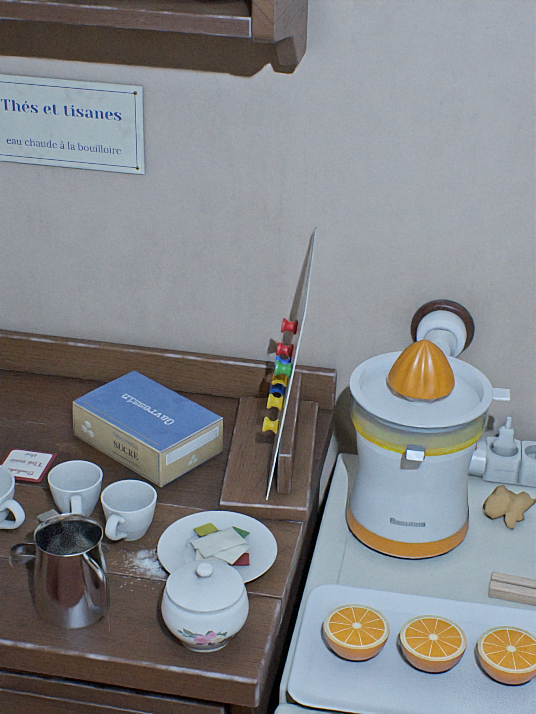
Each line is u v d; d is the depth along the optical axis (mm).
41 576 1348
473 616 1462
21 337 1801
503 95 1516
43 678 1392
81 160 1662
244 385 1768
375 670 1385
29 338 1799
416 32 1500
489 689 1364
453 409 1491
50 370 1819
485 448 1702
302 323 1410
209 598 1305
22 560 1456
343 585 1491
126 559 1470
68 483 1556
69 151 1659
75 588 1341
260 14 1286
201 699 1369
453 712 1334
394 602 1477
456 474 1506
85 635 1358
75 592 1343
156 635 1361
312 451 1635
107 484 1598
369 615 1407
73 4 1324
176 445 1584
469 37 1491
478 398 1516
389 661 1397
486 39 1488
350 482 1699
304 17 1486
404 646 1365
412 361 1470
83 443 1676
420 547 1535
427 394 1469
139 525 1480
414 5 1484
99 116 1626
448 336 1632
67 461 1639
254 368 1751
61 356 1803
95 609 1349
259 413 1710
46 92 1623
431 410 1487
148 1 1340
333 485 1693
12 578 1436
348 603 1479
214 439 1639
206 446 1631
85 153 1656
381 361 1561
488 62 1501
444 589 1514
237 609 1314
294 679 1358
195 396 1786
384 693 1355
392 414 1452
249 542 1489
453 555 1570
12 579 1435
